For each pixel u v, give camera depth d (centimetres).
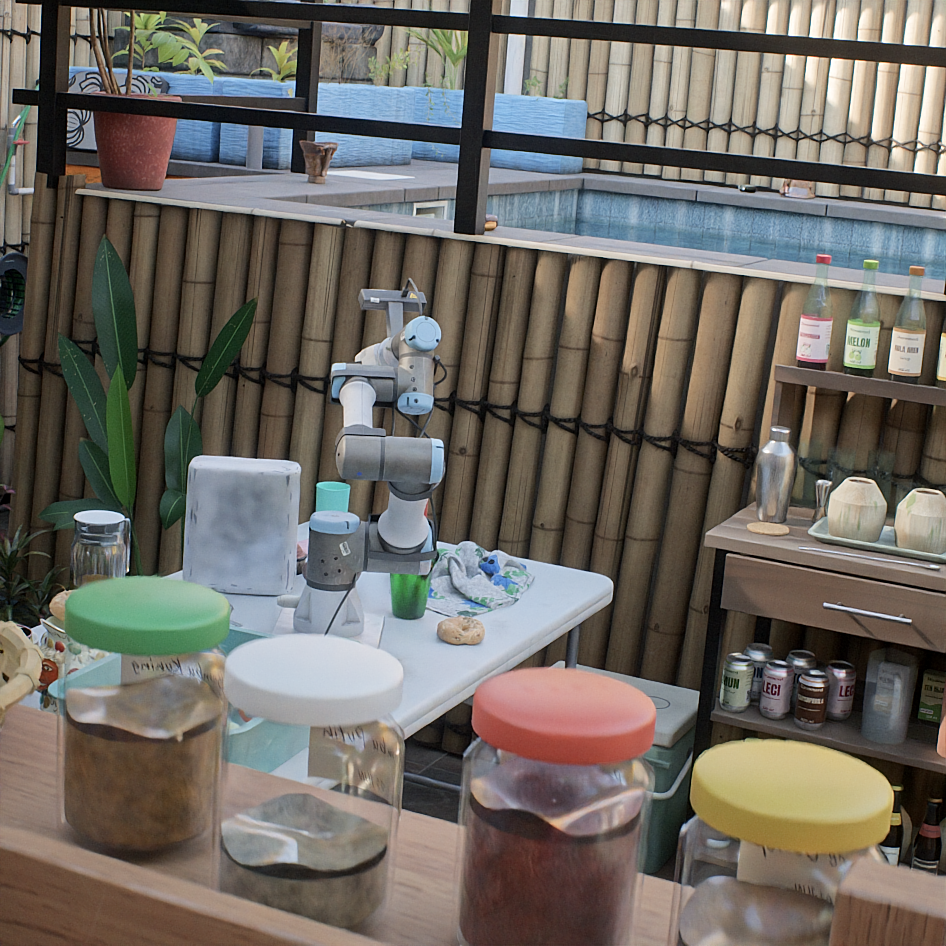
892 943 47.3
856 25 696.1
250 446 475.0
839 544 367.7
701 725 379.0
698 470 420.5
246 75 675.7
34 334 498.9
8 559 481.1
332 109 647.6
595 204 723.3
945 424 392.9
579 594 357.8
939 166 690.4
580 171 743.4
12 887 58.7
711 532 370.3
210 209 467.2
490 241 432.5
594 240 448.1
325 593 313.9
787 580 362.5
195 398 479.9
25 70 642.5
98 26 489.1
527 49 759.5
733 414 413.9
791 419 405.4
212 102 553.7
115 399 454.6
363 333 456.6
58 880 57.8
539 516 440.4
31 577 513.7
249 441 474.5
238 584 338.6
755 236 696.7
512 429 442.6
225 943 55.2
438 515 455.2
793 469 380.1
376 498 459.9
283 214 456.5
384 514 313.2
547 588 360.3
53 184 488.0
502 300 435.3
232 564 337.8
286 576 339.3
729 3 714.3
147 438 487.5
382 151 687.8
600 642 440.0
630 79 741.1
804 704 370.3
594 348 426.3
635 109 738.8
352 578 315.7
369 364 327.9
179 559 490.9
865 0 690.9
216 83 626.2
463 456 446.3
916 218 666.0
